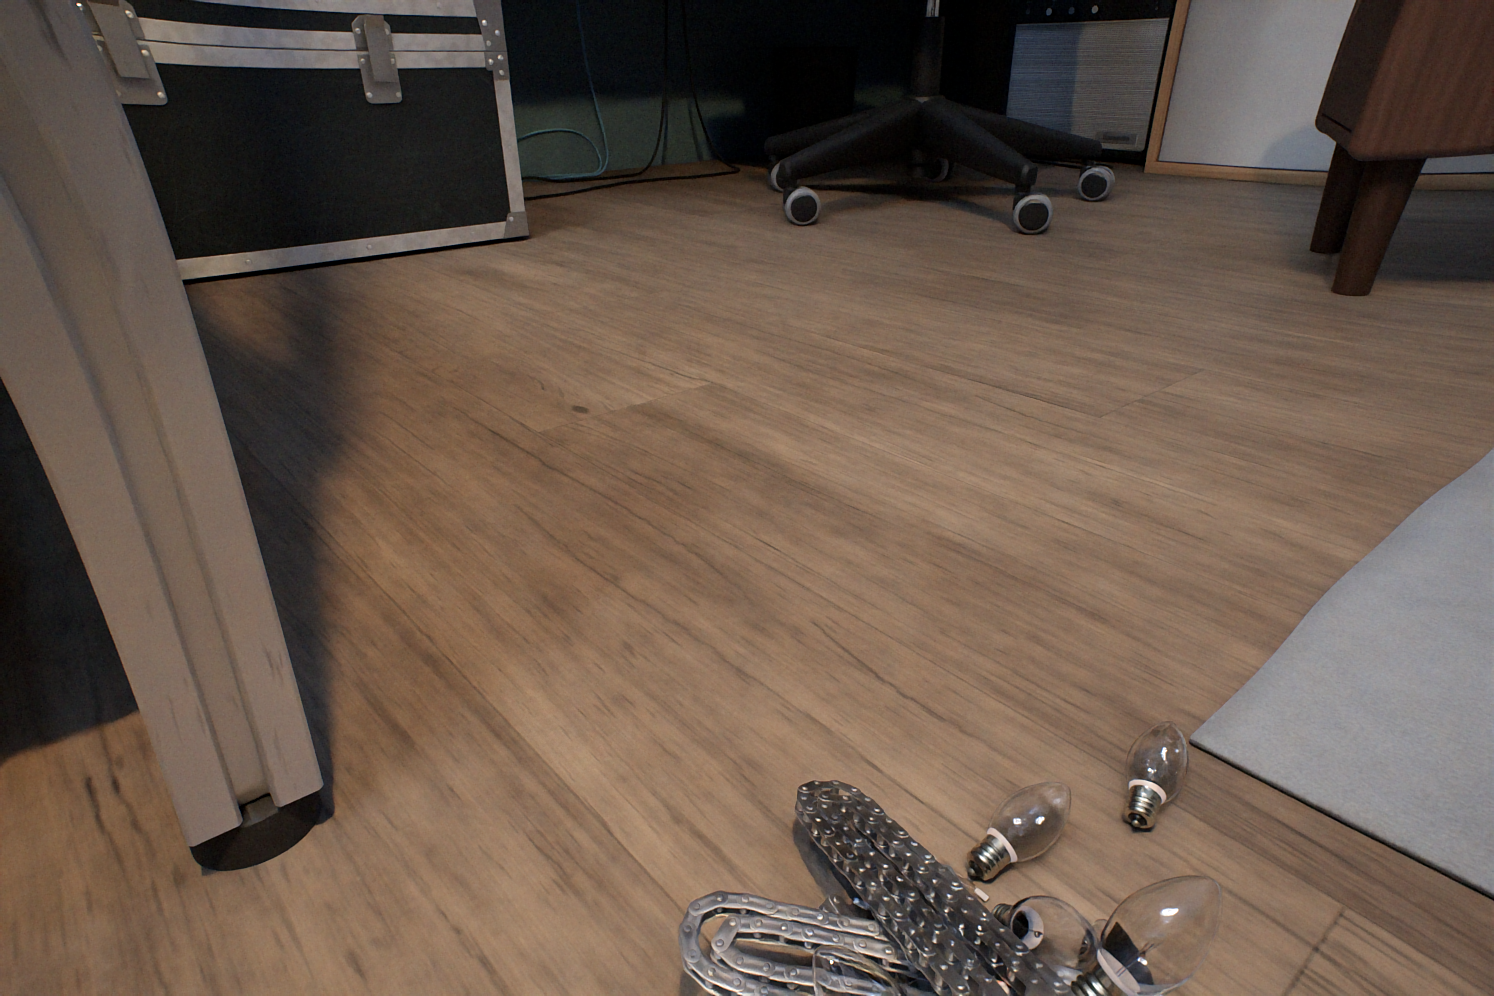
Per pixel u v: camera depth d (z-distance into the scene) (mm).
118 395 278
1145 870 342
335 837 359
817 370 864
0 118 247
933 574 529
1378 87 976
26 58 239
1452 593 504
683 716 419
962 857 347
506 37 1959
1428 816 364
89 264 264
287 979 307
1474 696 429
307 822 360
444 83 1283
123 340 274
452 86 1292
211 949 318
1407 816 364
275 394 808
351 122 1223
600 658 459
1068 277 1188
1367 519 588
